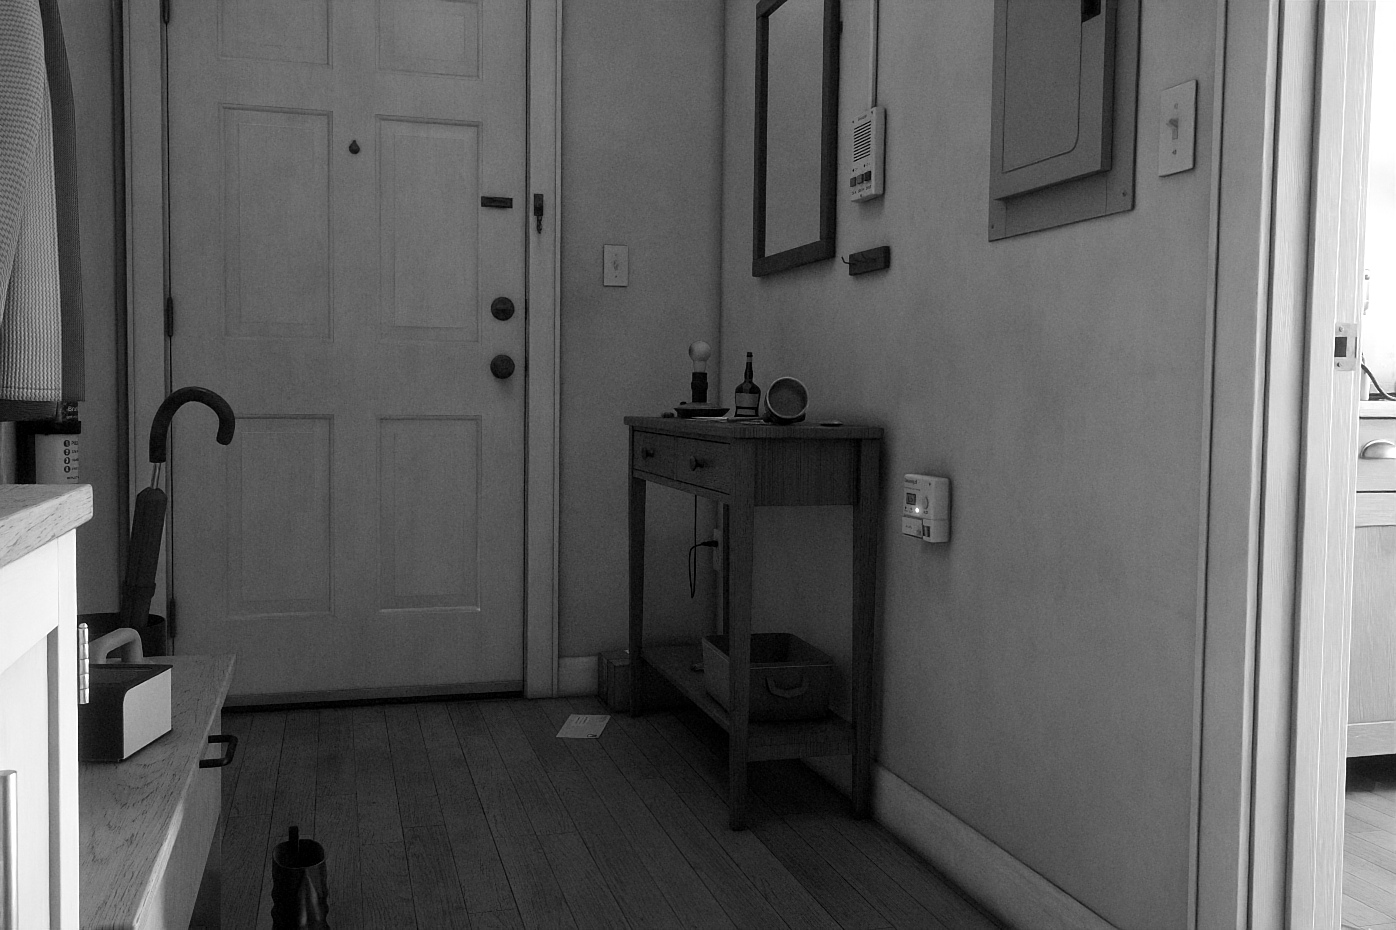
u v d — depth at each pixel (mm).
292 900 1818
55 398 1645
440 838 2456
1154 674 1737
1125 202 1788
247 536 3359
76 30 2754
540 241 3509
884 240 2583
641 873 2289
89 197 2887
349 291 3396
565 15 3514
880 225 2602
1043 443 2006
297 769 2889
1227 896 1570
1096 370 1866
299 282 3361
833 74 2809
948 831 2287
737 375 3527
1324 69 1506
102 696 1337
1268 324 1523
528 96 3497
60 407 2212
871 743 2652
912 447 2459
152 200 3233
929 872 2312
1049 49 1942
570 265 3555
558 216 3514
